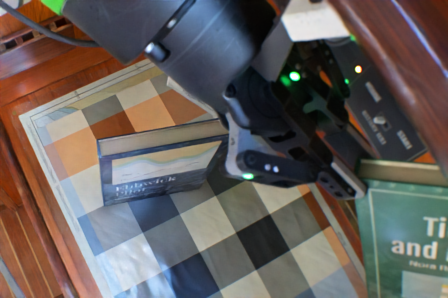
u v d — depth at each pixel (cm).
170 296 70.4
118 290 70.6
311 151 27.4
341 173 28.4
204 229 74.0
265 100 26.7
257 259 72.3
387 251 33.1
